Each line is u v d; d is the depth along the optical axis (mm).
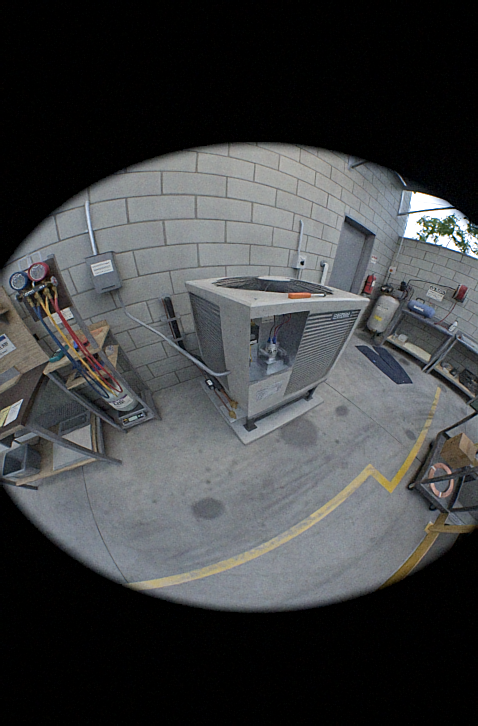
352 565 367
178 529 597
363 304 652
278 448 1118
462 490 745
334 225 965
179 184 332
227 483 895
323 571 368
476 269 738
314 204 719
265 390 755
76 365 523
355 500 770
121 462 890
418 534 418
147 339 1069
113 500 648
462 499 701
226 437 1171
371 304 2576
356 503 750
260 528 656
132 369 1126
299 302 440
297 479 930
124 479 796
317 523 669
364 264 1667
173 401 1401
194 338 1310
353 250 1480
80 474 715
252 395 724
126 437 1065
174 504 733
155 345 1145
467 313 1235
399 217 1017
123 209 329
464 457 605
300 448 1118
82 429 814
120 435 1068
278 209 701
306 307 472
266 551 524
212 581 316
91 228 309
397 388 1653
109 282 570
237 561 459
